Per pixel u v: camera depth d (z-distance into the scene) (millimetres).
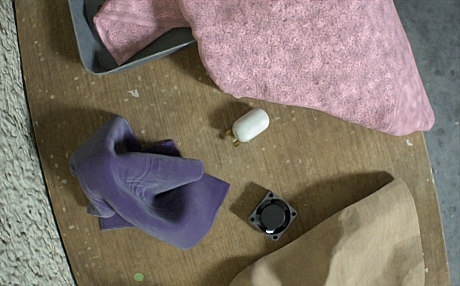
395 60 330
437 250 360
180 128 364
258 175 363
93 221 361
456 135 1267
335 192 362
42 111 364
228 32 318
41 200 345
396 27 336
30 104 364
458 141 1266
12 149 318
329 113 353
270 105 365
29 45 366
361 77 324
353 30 307
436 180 1261
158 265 359
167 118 364
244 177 362
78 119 364
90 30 364
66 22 367
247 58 326
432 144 1266
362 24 306
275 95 341
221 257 360
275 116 364
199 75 365
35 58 366
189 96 365
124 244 360
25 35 367
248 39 319
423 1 1284
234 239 360
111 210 315
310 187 362
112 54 357
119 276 359
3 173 292
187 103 365
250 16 313
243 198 362
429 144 1266
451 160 1264
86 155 305
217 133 364
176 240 334
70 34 367
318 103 342
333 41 311
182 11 326
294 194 362
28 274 280
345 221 329
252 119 344
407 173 363
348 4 300
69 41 366
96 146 307
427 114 356
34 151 364
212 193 359
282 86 336
